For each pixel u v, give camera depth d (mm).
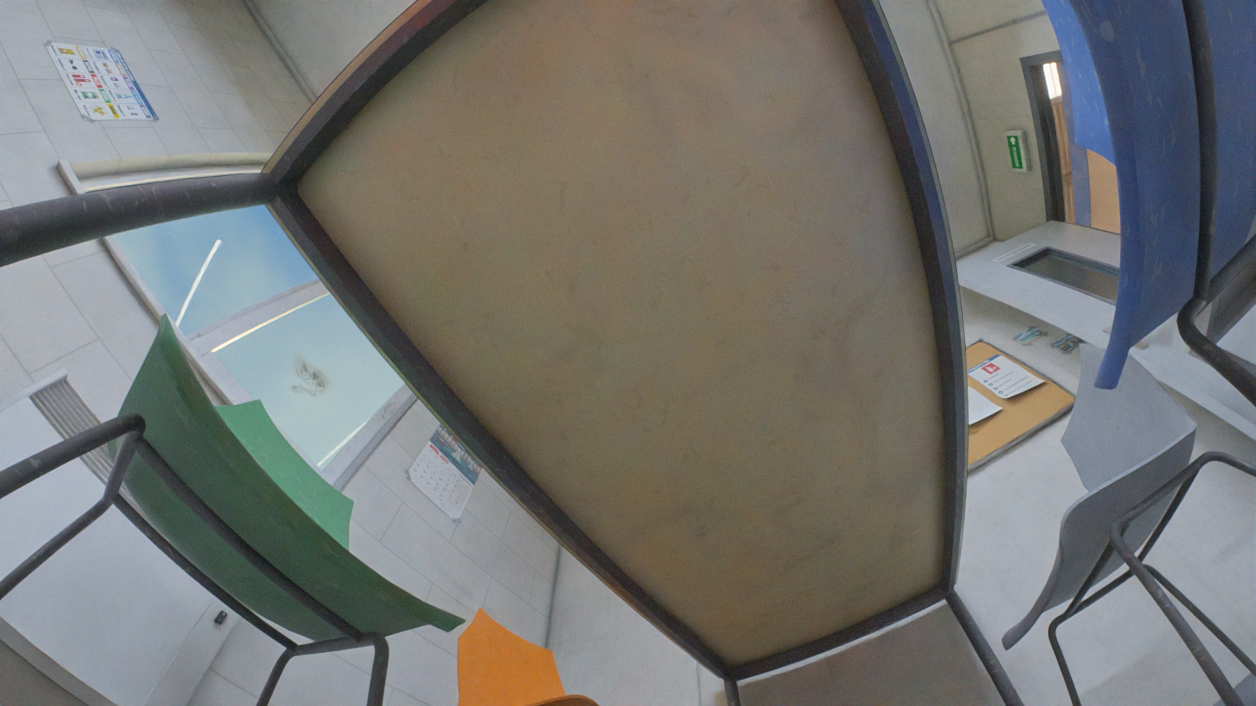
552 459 607
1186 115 103
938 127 1676
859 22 270
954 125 1654
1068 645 615
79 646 275
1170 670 396
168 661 411
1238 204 121
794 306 482
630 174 394
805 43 307
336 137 339
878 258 444
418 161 369
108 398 498
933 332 499
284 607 393
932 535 764
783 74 329
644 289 469
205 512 271
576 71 329
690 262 452
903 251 436
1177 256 171
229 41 957
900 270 451
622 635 1468
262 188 308
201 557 339
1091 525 389
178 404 242
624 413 565
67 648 255
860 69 318
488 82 329
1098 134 333
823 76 327
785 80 333
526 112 351
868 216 415
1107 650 537
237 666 580
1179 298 199
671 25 303
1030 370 1227
